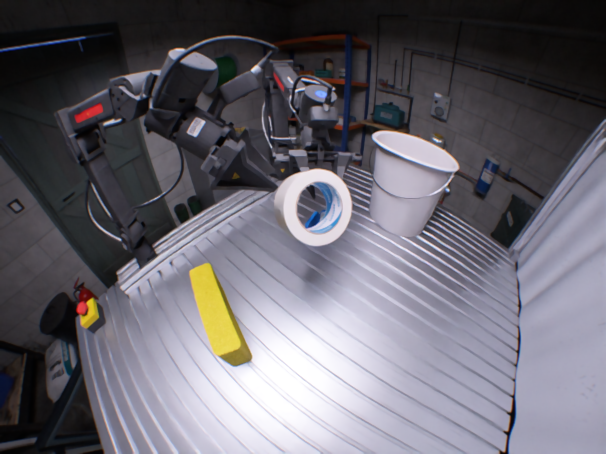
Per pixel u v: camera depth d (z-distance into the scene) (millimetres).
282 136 641
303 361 359
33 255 655
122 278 443
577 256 186
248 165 218
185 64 125
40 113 448
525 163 758
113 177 322
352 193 761
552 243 282
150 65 812
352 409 279
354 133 1846
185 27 777
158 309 430
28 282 644
